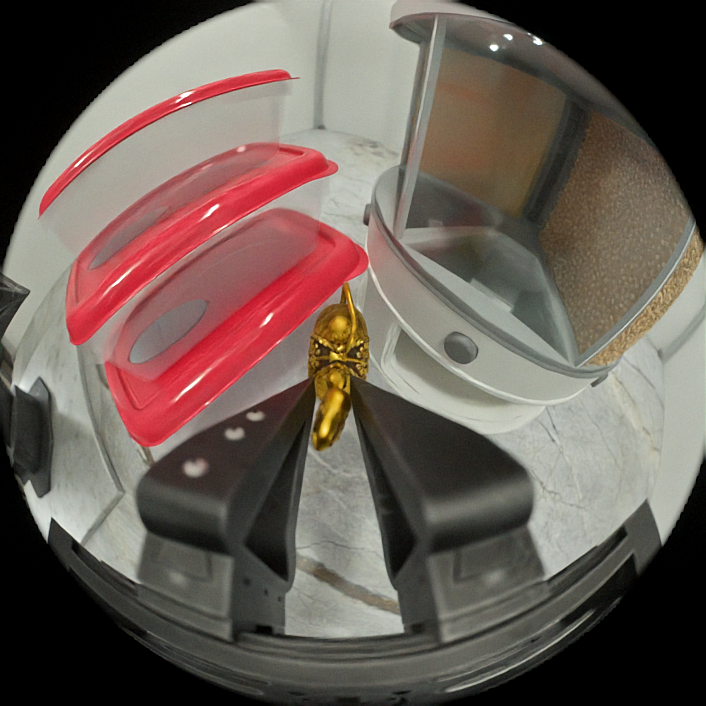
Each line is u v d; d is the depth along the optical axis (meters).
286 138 0.617
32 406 0.126
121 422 0.202
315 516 0.189
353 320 0.109
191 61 0.185
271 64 0.360
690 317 0.176
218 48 0.195
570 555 0.153
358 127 0.613
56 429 0.155
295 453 0.078
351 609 0.144
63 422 0.165
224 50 0.216
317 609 0.142
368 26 0.247
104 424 0.195
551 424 0.239
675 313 0.233
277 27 0.214
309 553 0.172
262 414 0.063
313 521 0.187
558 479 0.206
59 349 0.211
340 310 0.118
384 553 0.062
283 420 0.062
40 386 0.165
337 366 0.107
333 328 0.103
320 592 0.153
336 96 0.548
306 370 0.253
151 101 0.220
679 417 0.172
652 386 0.276
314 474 0.207
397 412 0.065
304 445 0.084
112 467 0.172
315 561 0.168
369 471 0.076
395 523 0.061
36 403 0.145
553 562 0.154
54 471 0.124
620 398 0.259
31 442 0.098
